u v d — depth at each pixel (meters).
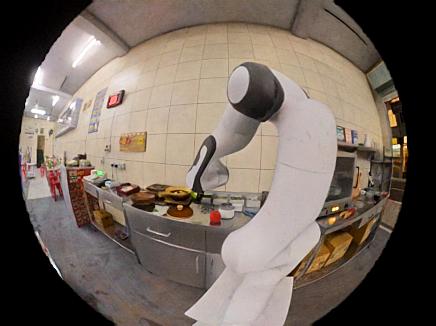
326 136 0.113
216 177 0.479
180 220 0.639
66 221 0.714
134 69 1.330
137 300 0.323
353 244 0.447
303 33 0.811
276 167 0.187
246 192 1.056
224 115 0.331
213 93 1.130
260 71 0.145
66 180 0.821
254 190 1.059
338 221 0.423
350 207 0.509
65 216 0.792
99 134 1.413
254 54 1.065
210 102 1.133
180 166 1.168
